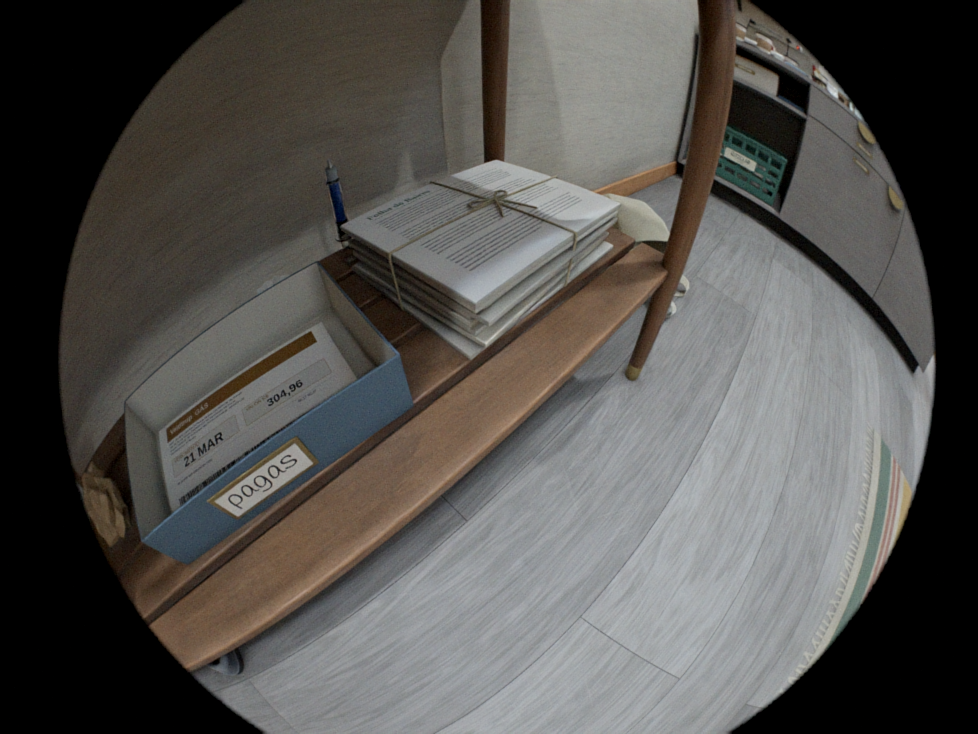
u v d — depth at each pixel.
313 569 0.181
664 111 0.911
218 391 0.242
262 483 0.185
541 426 0.510
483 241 0.300
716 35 0.153
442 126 0.454
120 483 0.174
